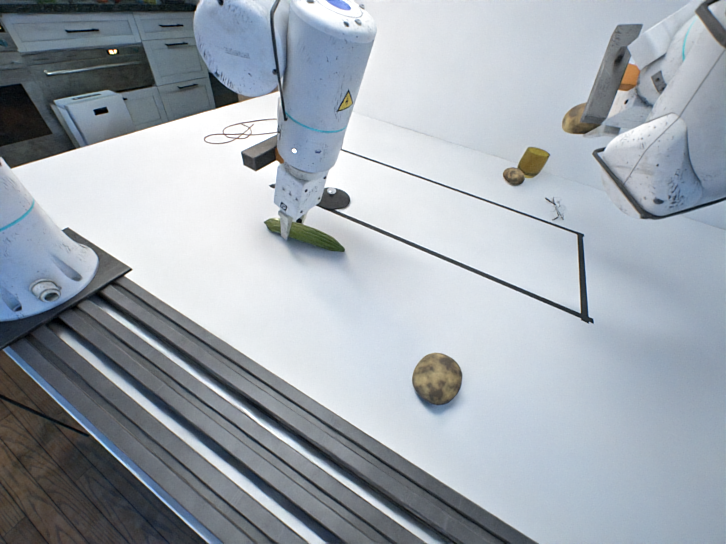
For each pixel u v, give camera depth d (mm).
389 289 557
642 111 414
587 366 485
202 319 465
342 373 429
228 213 665
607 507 347
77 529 809
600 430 412
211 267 544
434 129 1144
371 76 1138
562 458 380
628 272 682
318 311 502
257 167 459
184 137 910
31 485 862
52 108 1834
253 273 546
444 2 898
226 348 393
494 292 583
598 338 530
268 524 274
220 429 325
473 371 455
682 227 872
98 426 313
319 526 307
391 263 609
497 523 294
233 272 542
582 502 348
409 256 631
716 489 373
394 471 322
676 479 377
